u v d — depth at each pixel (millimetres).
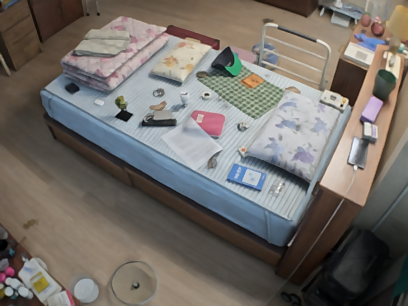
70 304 1466
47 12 3377
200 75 2164
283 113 1810
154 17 3782
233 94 2064
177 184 1858
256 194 1619
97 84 2054
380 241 1406
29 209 2179
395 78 1348
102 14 3915
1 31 2817
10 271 1511
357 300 1584
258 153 1685
